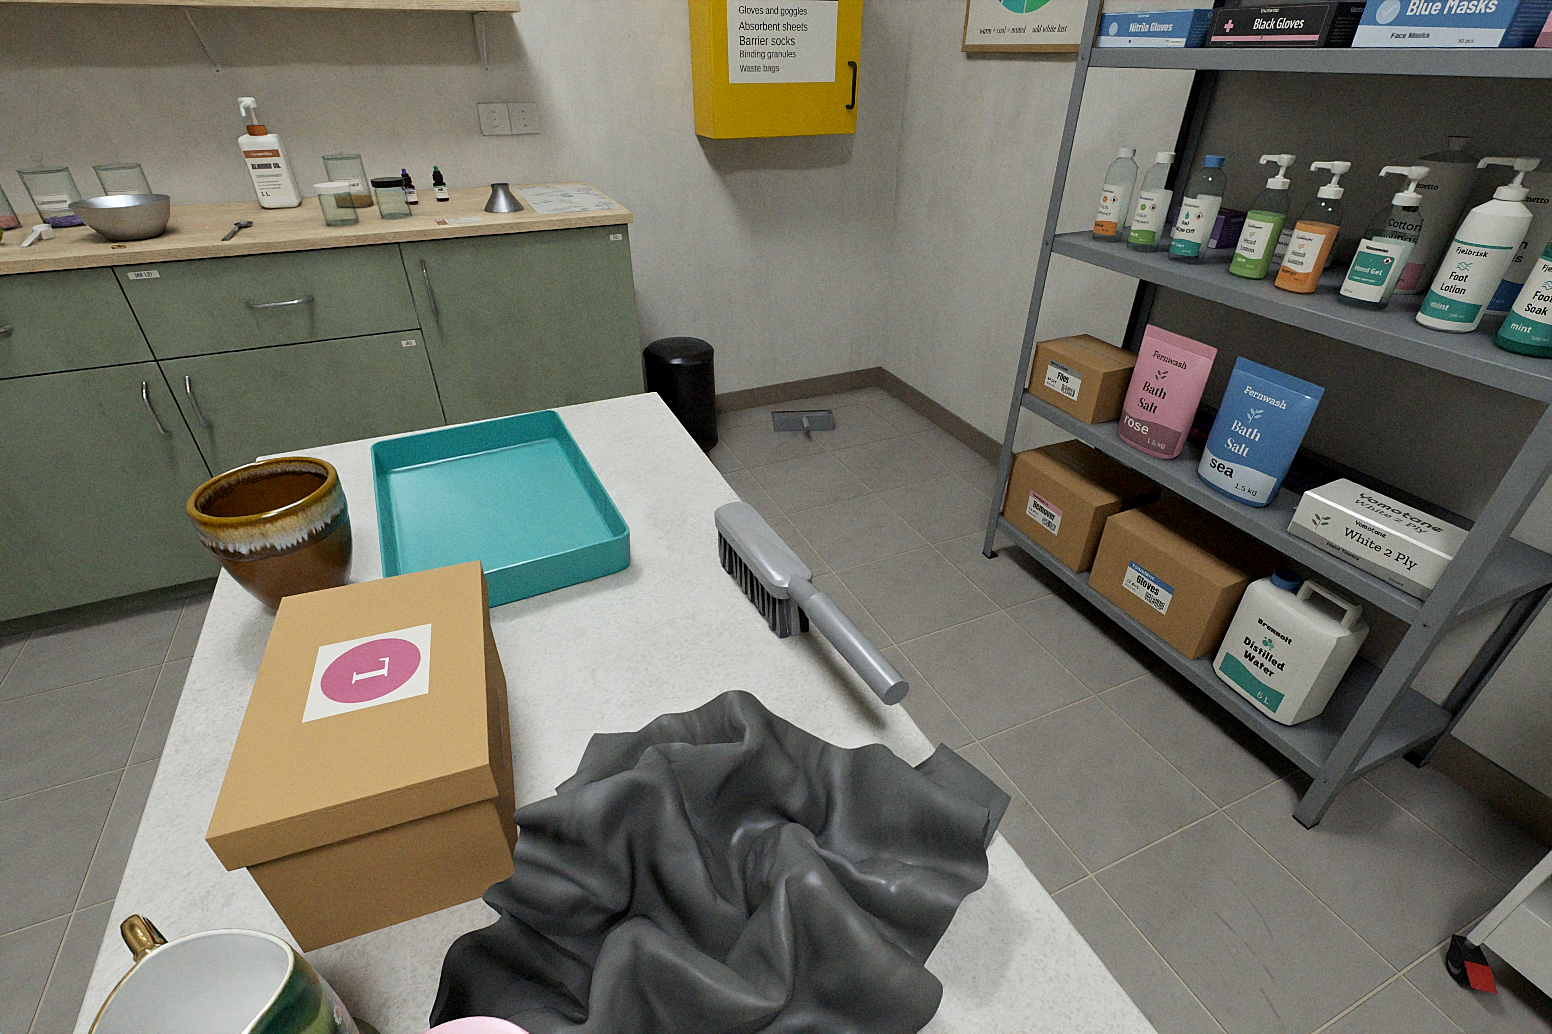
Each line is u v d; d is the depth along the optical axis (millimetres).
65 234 1663
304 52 1935
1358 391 1506
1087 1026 354
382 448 794
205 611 1939
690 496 772
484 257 1814
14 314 1509
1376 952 1212
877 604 1967
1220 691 1515
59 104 1800
